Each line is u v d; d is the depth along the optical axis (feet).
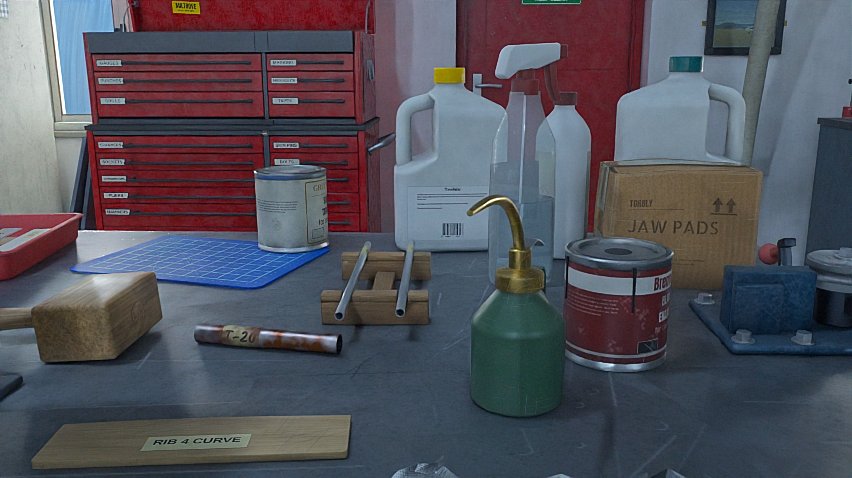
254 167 9.303
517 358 1.873
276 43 8.969
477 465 1.692
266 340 2.358
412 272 3.139
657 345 2.214
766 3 10.386
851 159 10.371
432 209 3.550
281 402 2.011
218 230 9.514
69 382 2.142
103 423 1.851
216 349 2.388
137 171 9.379
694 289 3.012
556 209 3.408
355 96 9.138
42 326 2.239
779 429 1.855
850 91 11.676
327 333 2.342
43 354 2.260
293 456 1.708
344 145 9.060
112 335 2.248
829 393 2.057
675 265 2.985
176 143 9.275
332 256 3.548
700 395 2.046
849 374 2.182
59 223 3.913
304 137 9.189
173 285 3.087
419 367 2.242
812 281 2.396
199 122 9.300
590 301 2.185
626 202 2.960
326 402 2.010
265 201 3.532
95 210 9.516
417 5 11.653
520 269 1.920
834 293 2.435
